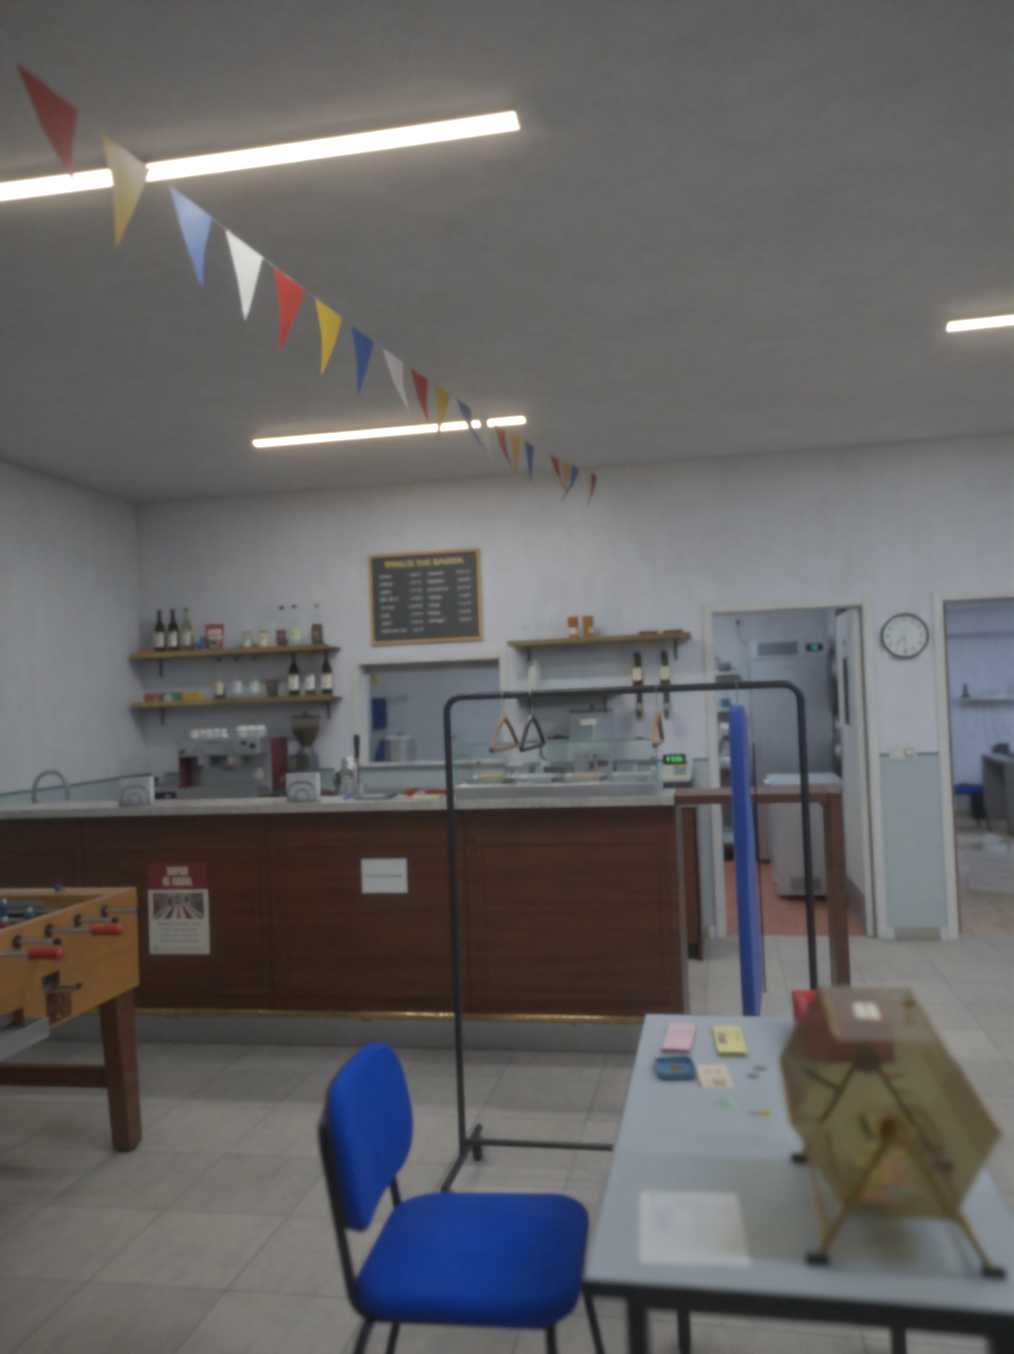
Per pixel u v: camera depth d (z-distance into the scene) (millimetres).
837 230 3495
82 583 6800
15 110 2648
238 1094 4274
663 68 2563
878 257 3727
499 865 4693
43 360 4461
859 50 2530
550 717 6892
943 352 4813
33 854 5133
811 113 2789
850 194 3248
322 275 3686
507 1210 2268
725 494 6693
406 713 10867
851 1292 1391
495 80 2583
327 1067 4547
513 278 3771
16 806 5244
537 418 5634
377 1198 2125
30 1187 3522
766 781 8231
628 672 6798
